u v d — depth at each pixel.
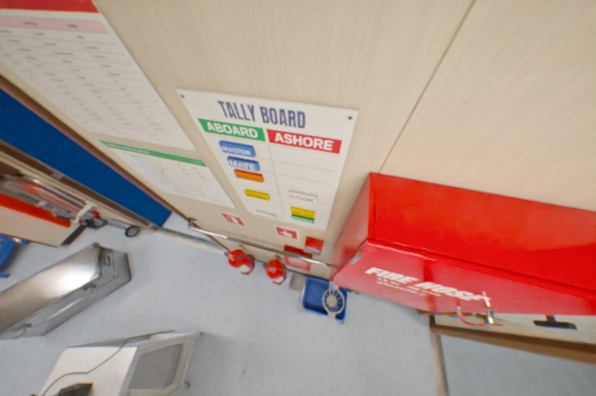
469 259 0.267
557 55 0.176
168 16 0.237
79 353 0.936
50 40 0.310
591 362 0.673
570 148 0.240
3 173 1.174
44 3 0.261
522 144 0.252
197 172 0.573
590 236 0.283
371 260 0.349
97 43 0.291
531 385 1.332
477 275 0.274
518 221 0.300
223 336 1.539
